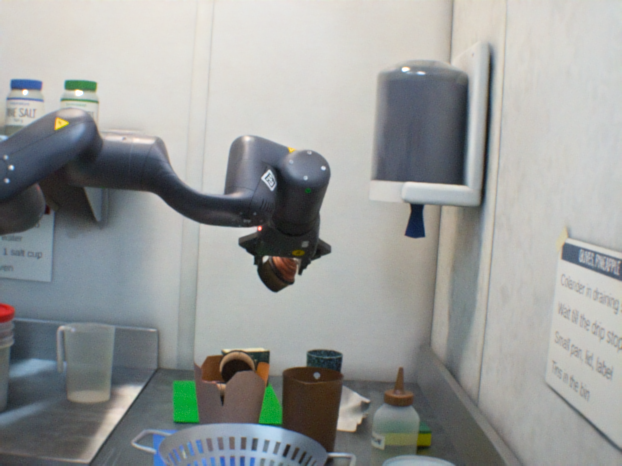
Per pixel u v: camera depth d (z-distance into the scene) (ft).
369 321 6.244
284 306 6.227
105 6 6.039
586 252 2.958
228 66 6.087
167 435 3.568
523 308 3.802
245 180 3.562
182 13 6.052
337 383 4.275
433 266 6.219
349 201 6.174
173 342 6.237
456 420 4.717
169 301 6.213
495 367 4.237
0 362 4.671
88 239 6.169
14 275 6.166
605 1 2.881
